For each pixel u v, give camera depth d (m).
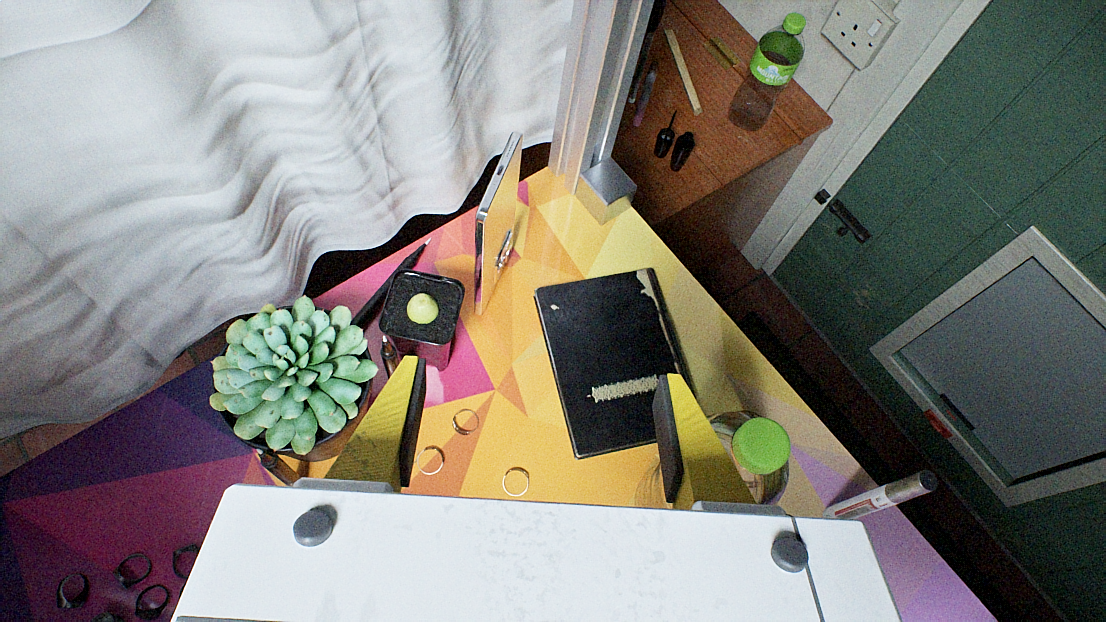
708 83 1.199
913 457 1.456
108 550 0.525
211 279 0.546
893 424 1.480
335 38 0.429
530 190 0.685
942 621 0.559
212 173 0.446
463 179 0.646
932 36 0.986
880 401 1.497
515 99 0.630
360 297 0.624
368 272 0.635
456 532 0.123
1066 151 0.929
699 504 0.156
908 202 1.180
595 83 0.550
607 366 0.604
